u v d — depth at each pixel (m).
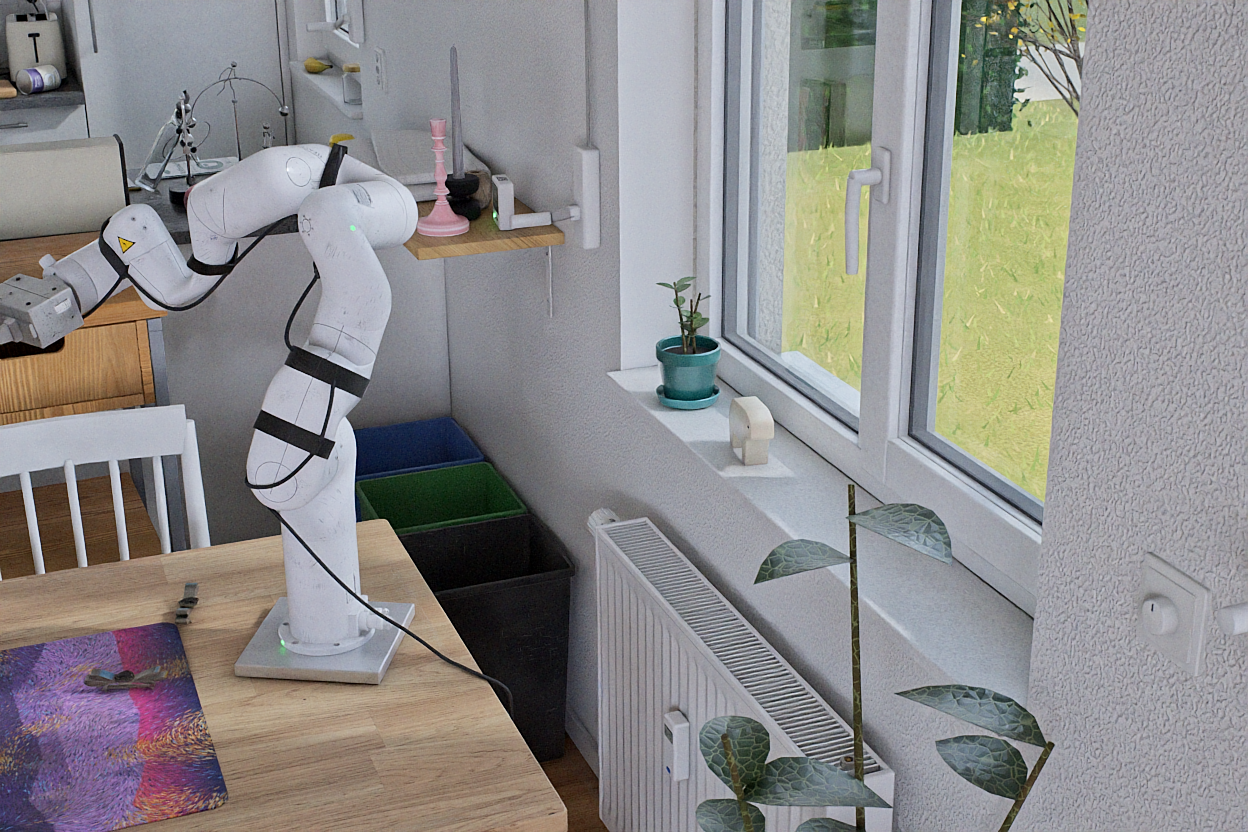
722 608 2.461
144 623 2.325
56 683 2.173
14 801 1.928
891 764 2.141
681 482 2.686
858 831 1.874
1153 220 1.514
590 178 2.829
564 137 2.982
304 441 2.017
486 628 3.170
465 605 3.135
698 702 2.400
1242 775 1.506
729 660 2.318
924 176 2.154
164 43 5.190
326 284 2.031
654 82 2.723
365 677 2.162
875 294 2.249
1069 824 1.778
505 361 3.530
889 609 2.063
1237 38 1.383
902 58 2.101
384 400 3.943
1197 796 1.570
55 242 3.238
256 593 2.405
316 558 2.110
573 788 3.252
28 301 2.174
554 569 3.290
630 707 2.699
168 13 5.165
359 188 2.048
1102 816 1.719
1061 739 1.770
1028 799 1.847
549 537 3.315
